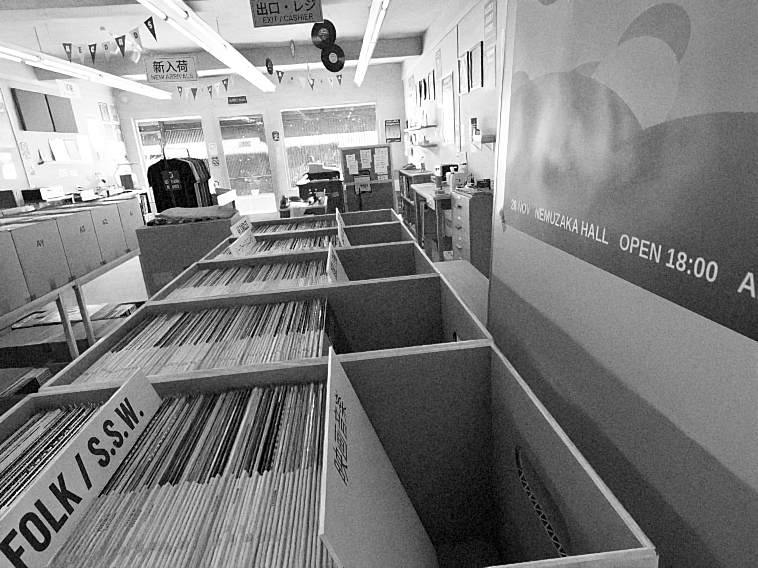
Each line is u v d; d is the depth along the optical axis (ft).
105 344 1.511
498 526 1.346
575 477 0.803
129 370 1.347
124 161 28.663
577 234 1.472
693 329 1.003
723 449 0.937
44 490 0.771
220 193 21.708
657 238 1.103
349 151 26.256
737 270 0.887
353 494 0.816
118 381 1.210
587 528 0.777
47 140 21.435
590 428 1.437
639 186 1.163
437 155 21.030
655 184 1.105
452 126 17.655
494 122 12.988
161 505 0.824
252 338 1.521
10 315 6.780
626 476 1.262
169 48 20.358
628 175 1.206
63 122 22.528
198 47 20.566
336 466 0.790
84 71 18.354
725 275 0.914
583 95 1.415
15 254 7.032
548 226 1.676
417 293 1.903
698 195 0.976
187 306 1.841
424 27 20.244
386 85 29.331
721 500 0.948
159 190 16.666
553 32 1.599
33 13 12.030
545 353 1.738
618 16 1.234
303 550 0.706
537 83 1.735
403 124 30.044
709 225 0.949
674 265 1.051
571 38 1.479
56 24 15.856
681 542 1.066
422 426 1.285
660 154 1.086
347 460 0.871
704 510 0.994
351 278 2.571
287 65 21.926
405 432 1.286
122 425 1.005
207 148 29.681
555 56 1.588
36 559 0.713
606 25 1.288
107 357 1.466
